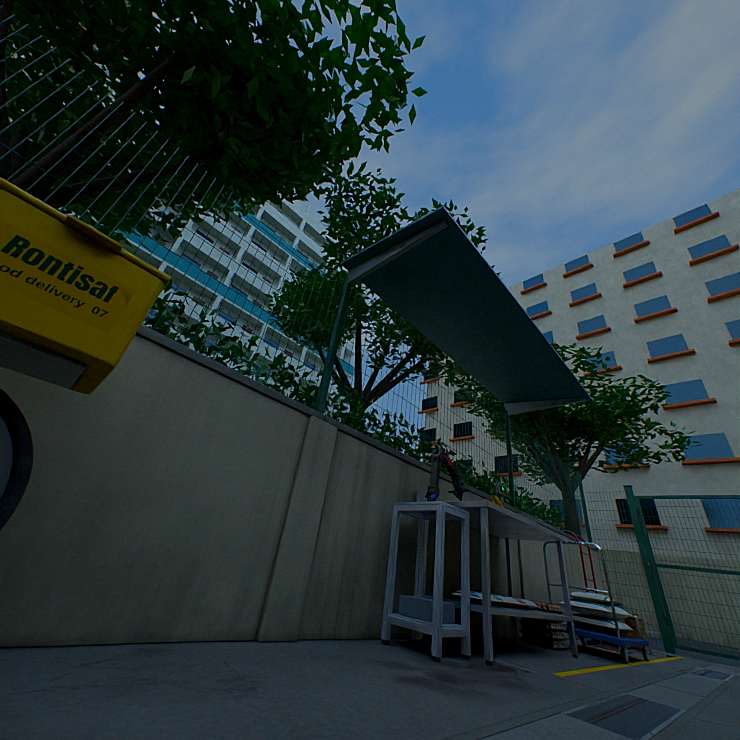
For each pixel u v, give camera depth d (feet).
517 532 9.972
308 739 2.665
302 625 5.913
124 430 4.821
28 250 3.066
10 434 3.115
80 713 2.566
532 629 10.175
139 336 5.275
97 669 3.416
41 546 3.984
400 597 6.971
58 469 4.243
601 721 4.278
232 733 2.589
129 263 3.630
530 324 10.198
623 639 9.575
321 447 7.098
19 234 3.053
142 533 4.663
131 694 2.985
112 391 4.841
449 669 5.475
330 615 6.340
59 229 3.272
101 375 3.526
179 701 2.976
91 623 4.112
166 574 4.735
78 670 3.332
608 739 3.720
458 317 10.747
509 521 8.624
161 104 16.818
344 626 6.488
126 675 3.364
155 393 5.226
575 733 3.728
